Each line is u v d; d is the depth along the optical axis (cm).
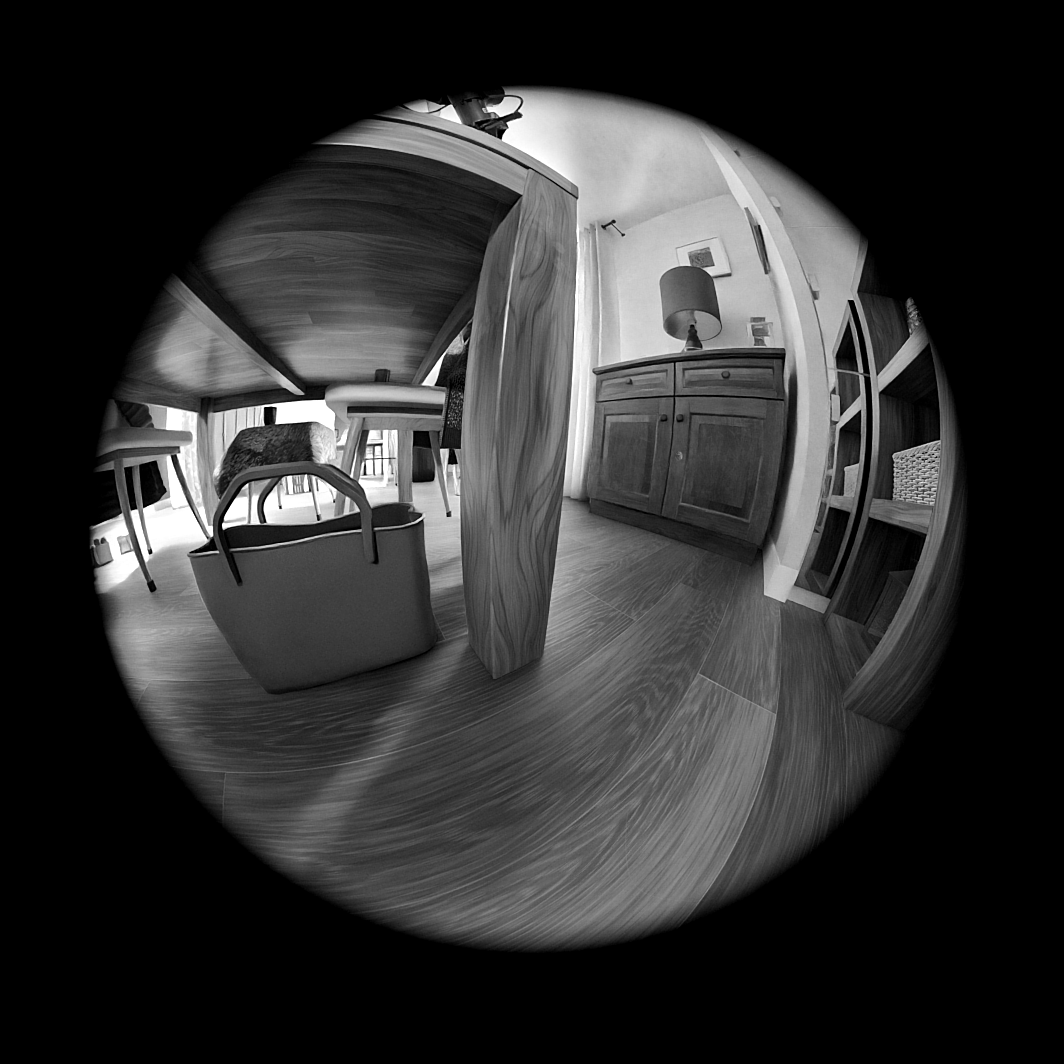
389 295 32.1
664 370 76.9
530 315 15.7
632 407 93.8
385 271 23.8
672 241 65.8
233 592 9.7
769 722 12.9
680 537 86.9
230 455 42.7
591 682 26.0
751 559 62.1
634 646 32.5
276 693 12.4
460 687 23.9
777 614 34.3
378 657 22.5
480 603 24.6
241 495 122.0
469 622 29.6
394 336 52.4
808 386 26.6
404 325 47.2
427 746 15.2
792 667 19.4
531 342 16.7
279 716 10.6
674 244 66.3
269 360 34.6
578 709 21.9
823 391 23.3
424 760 13.6
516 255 12.4
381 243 16.2
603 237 88.0
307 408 86.2
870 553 16.1
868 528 16.7
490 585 21.6
